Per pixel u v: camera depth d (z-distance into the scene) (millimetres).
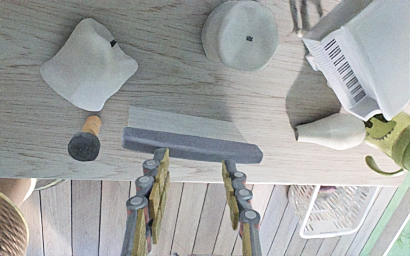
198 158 280
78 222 1457
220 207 1638
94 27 270
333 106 428
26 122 335
